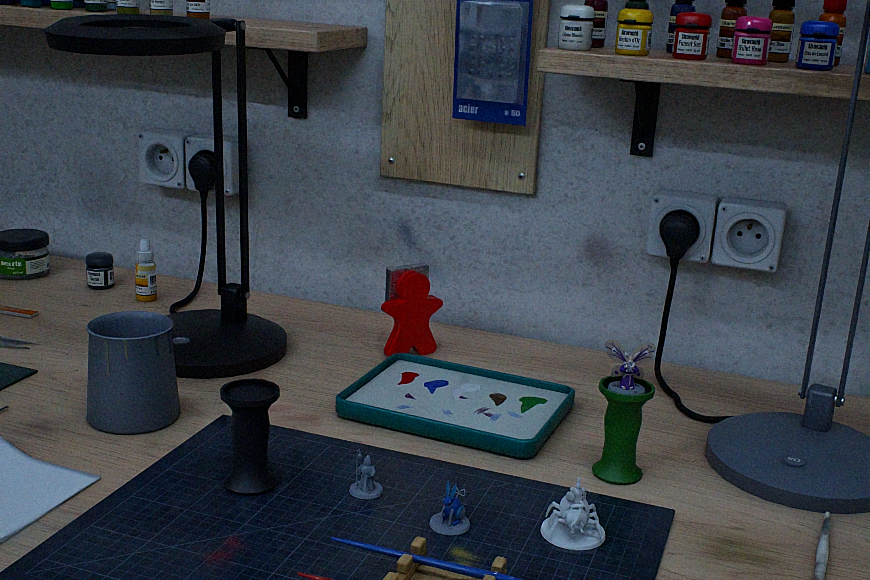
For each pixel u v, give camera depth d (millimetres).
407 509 823
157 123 1345
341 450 915
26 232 1359
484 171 1191
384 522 802
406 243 1264
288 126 1278
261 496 831
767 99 1073
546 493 860
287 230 1319
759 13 1053
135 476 851
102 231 1424
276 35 1108
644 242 1159
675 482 897
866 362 1108
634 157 1137
